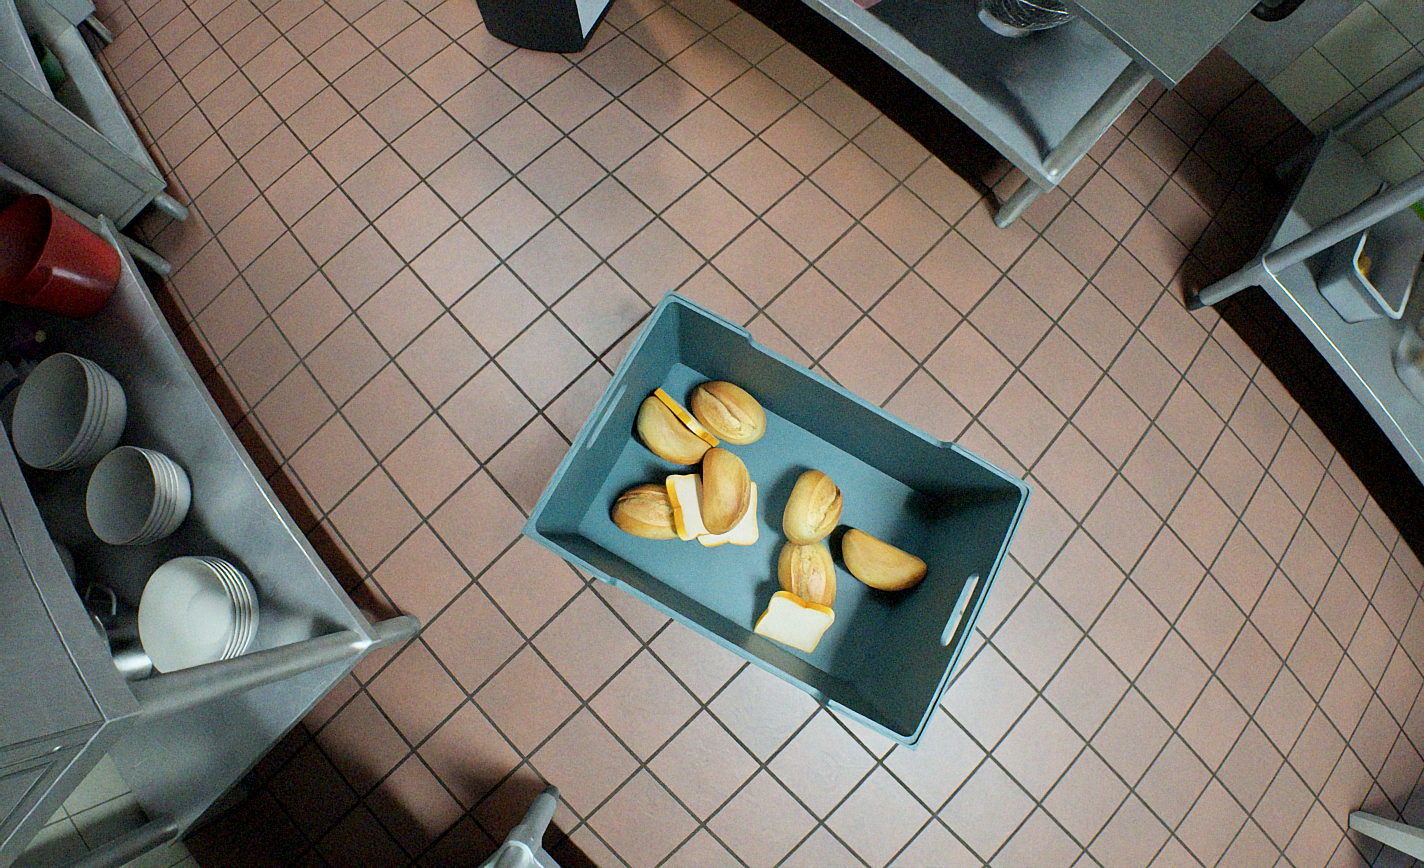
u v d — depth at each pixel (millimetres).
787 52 1223
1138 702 940
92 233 837
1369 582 980
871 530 998
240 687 525
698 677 953
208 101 1207
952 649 701
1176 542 1002
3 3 781
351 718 929
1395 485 1026
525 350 1069
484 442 1033
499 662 955
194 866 723
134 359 856
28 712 276
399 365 1062
